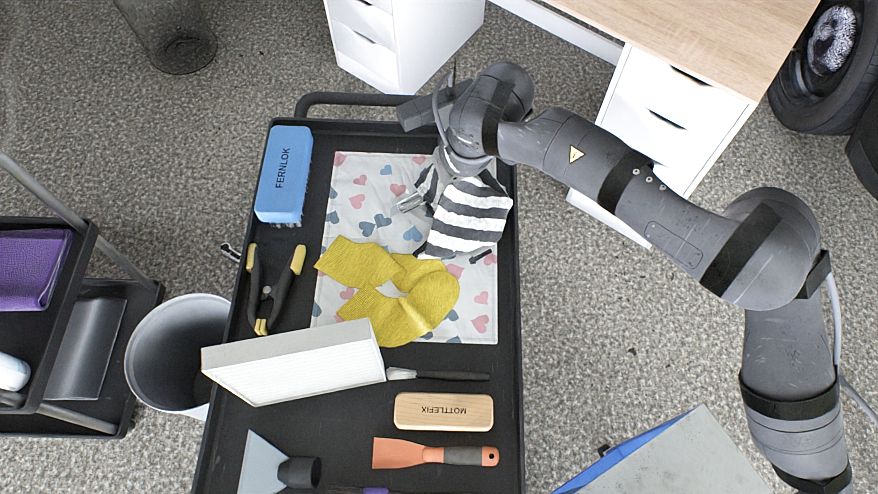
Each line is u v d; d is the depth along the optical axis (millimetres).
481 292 926
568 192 1981
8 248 1316
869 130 1749
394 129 1052
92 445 1620
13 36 2293
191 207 1972
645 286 1893
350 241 957
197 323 1572
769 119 2227
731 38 1368
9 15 2344
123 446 1621
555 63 2321
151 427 1646
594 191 576
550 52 2347
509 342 891
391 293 921
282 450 810
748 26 1388
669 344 1807
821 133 1997
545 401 1715
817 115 1935
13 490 1562
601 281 1896
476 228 939
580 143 572
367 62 2126
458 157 729
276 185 937
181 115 2145
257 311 887
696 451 1012
